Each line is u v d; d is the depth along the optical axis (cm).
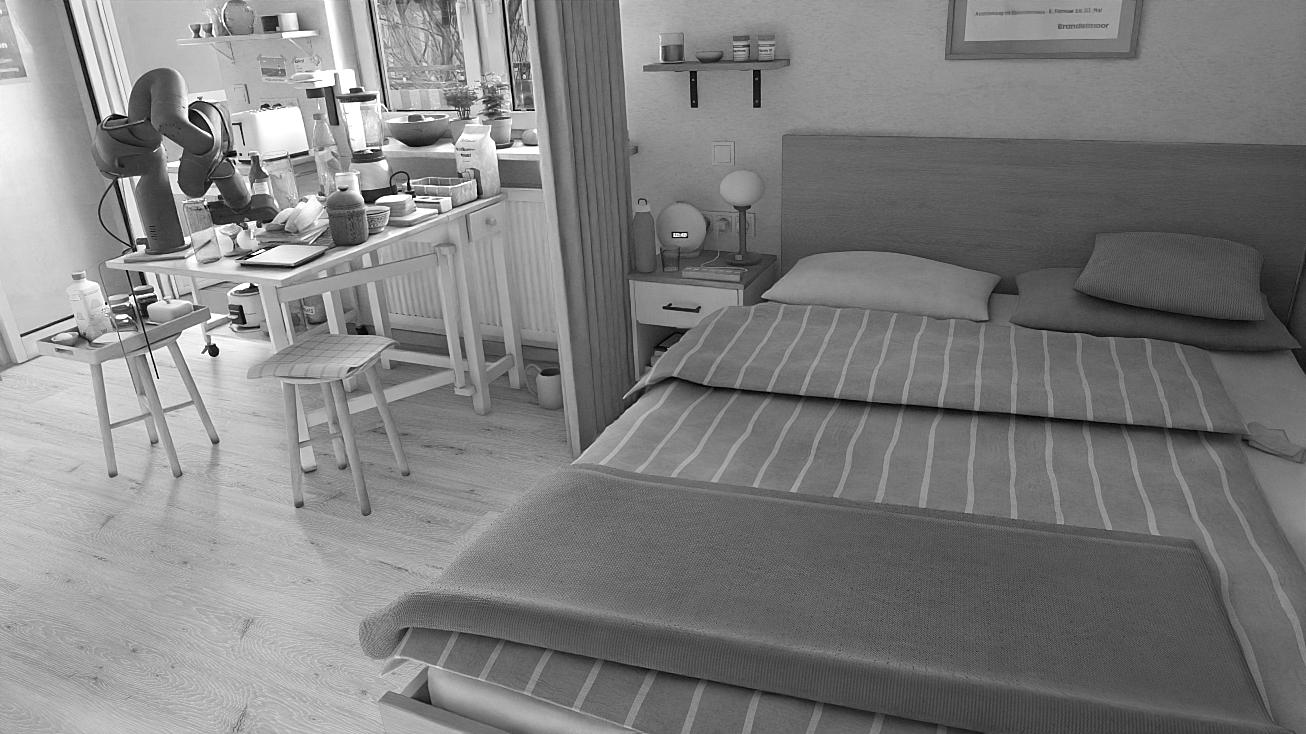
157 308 276.1
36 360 386.1
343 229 240.0
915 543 134.3
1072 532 135.9
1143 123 235.6
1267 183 223.6
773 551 134.5
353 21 343.2
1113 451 160.1
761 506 146.4
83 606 216.3
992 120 251.4
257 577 224.8
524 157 299.3
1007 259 258.7
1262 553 129.7
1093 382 179.2
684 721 106.9
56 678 192.0
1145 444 161.9
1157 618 115.2
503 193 301.1
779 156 282.1
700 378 193.2
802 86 270.5
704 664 109.2
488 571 132.6
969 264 263.9
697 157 294.1
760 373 192.3
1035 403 173.1
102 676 192.1
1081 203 244.4
